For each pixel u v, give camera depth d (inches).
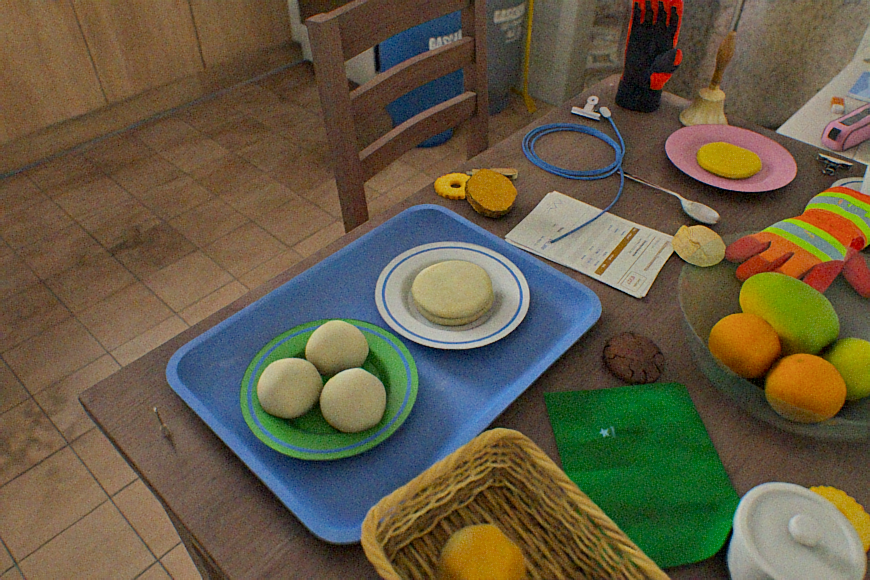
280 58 116.07
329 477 25.11
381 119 104.65
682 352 30.20
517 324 30.17
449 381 28.59
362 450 25.19
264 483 24.08
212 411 26.61
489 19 93.99
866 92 59.82
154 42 95.41
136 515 55.26
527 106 102.49
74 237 82.06
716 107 44.27
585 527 21.91
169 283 76.13
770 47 92.97
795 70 96.36
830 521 21.34
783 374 26.25
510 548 21.56
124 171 92.94
